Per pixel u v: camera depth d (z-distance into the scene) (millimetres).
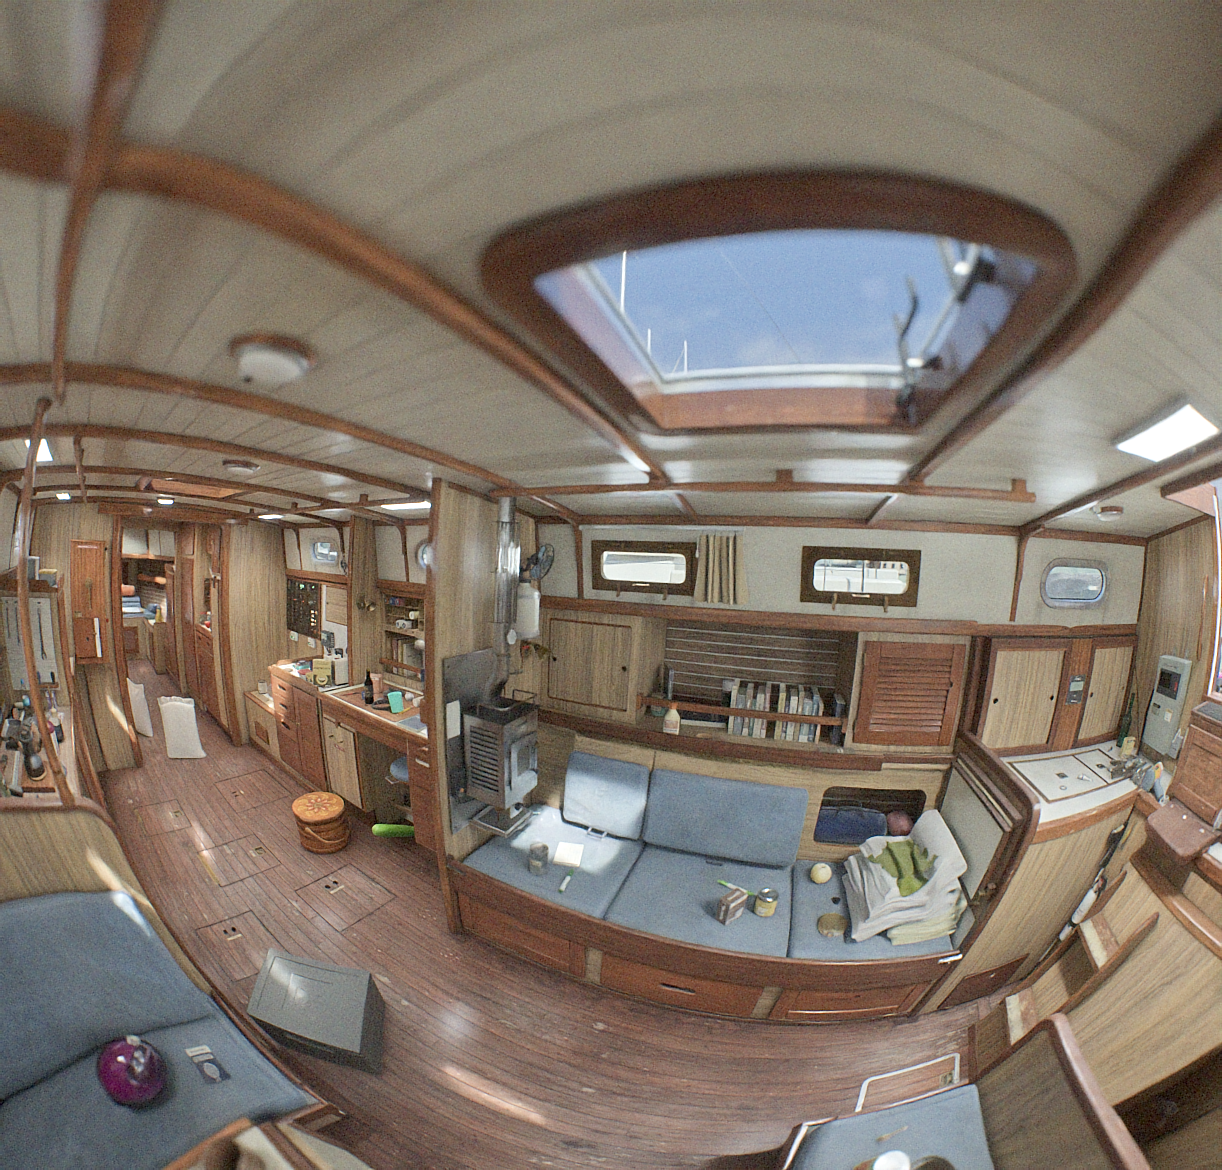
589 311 465
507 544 1518
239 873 1244
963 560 1268
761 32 81
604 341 507
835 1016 739
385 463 1184
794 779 1419
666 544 1726
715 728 1796
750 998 880
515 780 1441
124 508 1676
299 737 2208
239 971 639
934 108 85
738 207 231
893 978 686
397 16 55
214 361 425
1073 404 360
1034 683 1082
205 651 2759
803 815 1323
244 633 2685
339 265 273
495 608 1518
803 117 145
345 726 1997
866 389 631
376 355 510
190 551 2945
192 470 1124
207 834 1399
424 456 1010
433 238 288
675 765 1609
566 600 1947
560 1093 564
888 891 892
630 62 124
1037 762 966
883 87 91
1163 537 600
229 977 564
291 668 2399
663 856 1494
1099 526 882
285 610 3057
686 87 141
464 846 1471
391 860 1764
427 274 339
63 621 875
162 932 289
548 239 283
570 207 265
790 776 1428
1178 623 438
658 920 1119
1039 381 324
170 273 206
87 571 1356
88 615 1350
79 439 410
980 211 148
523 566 1881
